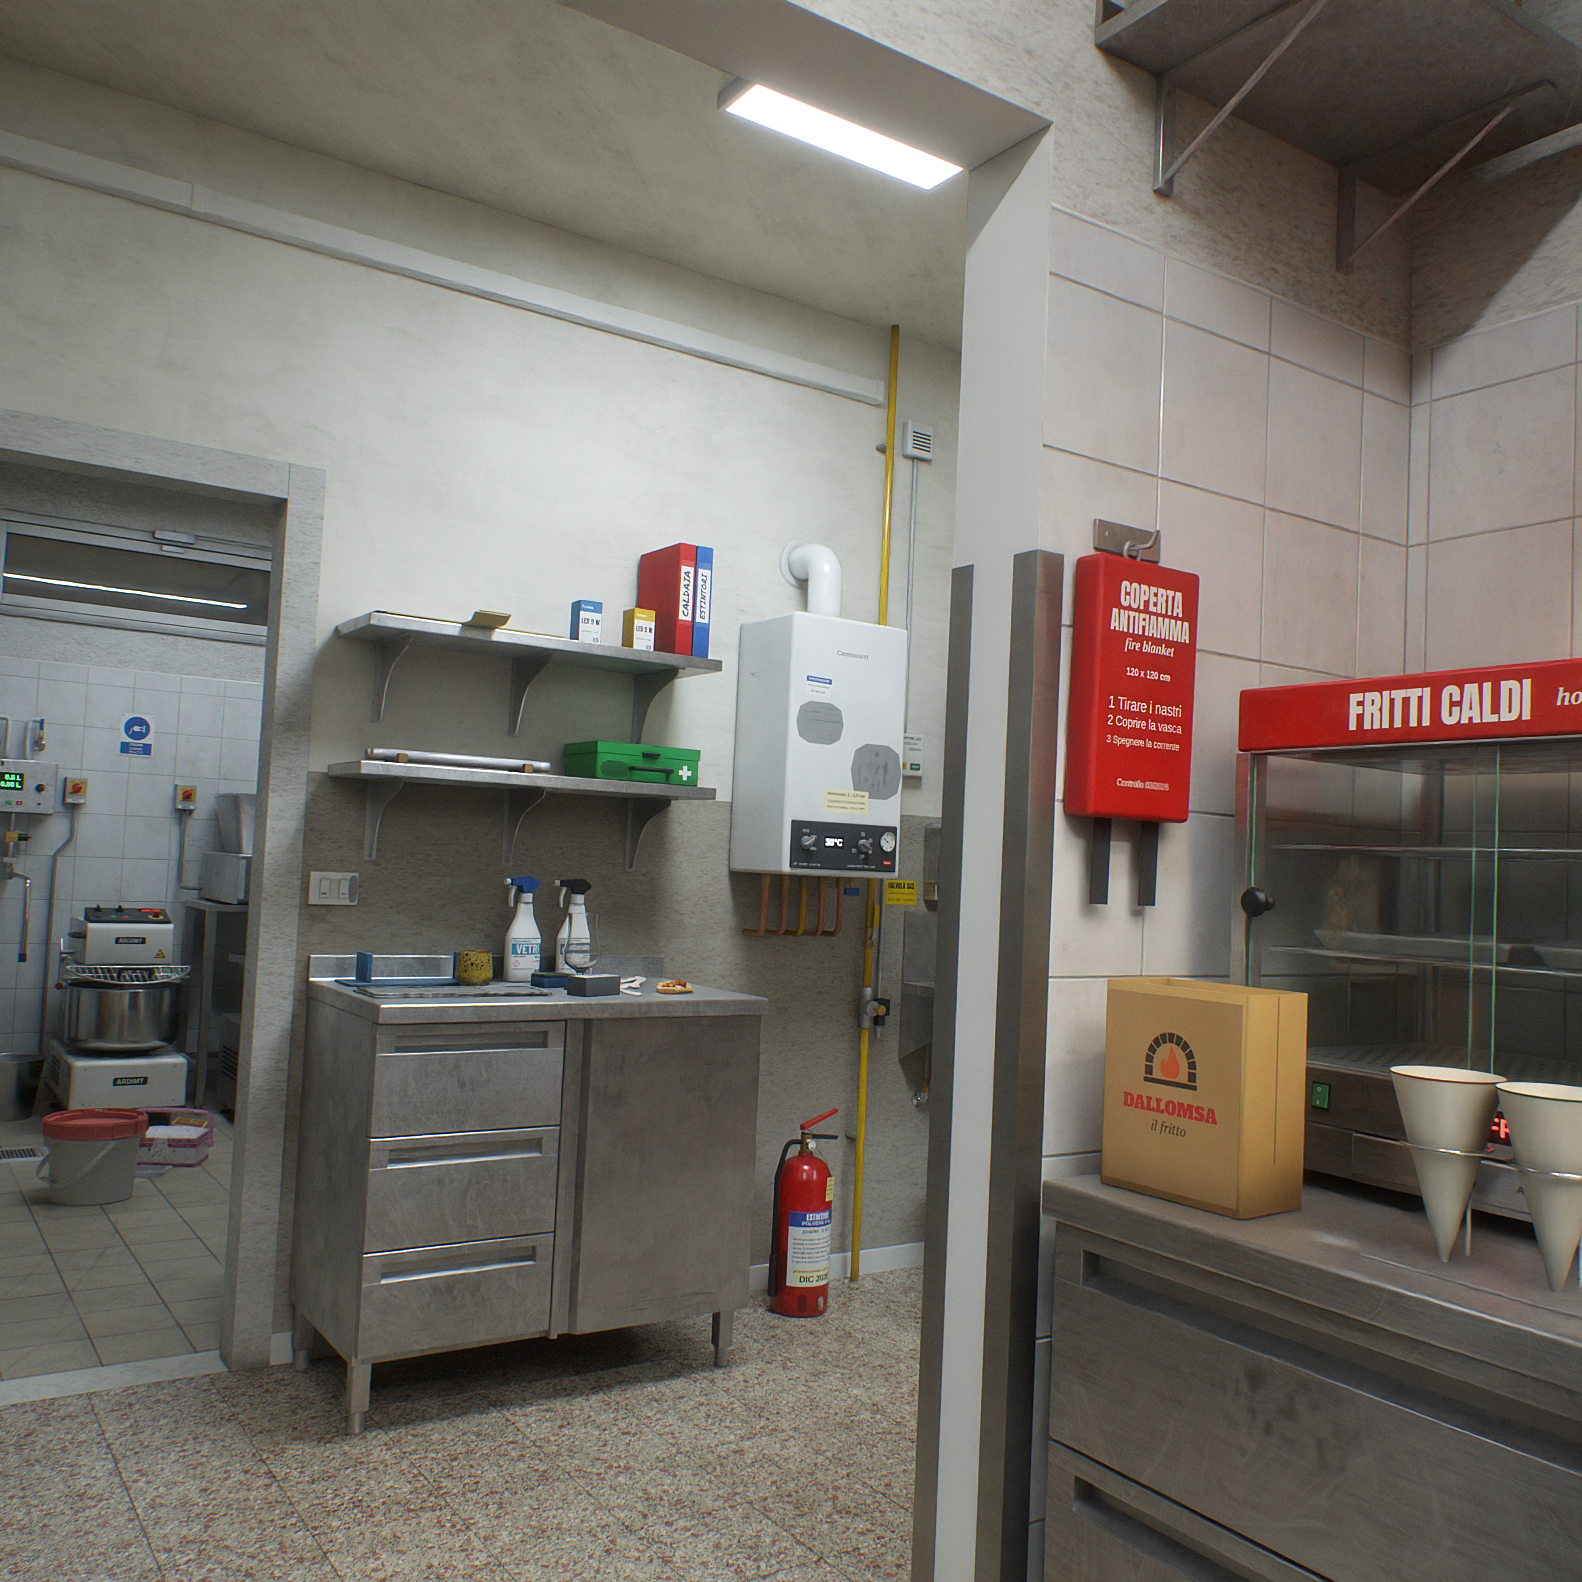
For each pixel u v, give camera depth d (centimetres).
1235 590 180.1
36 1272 392.7
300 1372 327.5
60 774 652.8
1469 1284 118.5
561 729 375.9
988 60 158.7
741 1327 373.5
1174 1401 138.8
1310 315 189.7
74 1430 290.1
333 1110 313.9
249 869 647.0
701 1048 336.1
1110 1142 151.7
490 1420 305.0
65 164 308.3
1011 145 169.1
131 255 319.1
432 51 296.8
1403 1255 126.8
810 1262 384.3
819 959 421.3
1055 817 161.7
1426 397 200.1
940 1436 164.6
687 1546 253.1
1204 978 175.6
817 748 386.8
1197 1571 136.5
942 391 451.9
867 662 396.9
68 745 654.8
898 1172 436.4
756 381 412.4
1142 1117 148.5
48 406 309.2
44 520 651.9
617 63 298.2
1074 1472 149.0
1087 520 165.5
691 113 316.8
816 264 393.3
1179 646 166.6
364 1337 290.4
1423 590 198.5
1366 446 196.1
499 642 339.9
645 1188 327.1
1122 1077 151.0
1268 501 184.0
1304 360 188.8
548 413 375.4
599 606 360.4
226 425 329.9
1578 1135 114.2
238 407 331.4
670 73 301.0
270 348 335.7
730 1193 339.8
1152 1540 141.9
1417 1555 117.0
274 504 342.5
